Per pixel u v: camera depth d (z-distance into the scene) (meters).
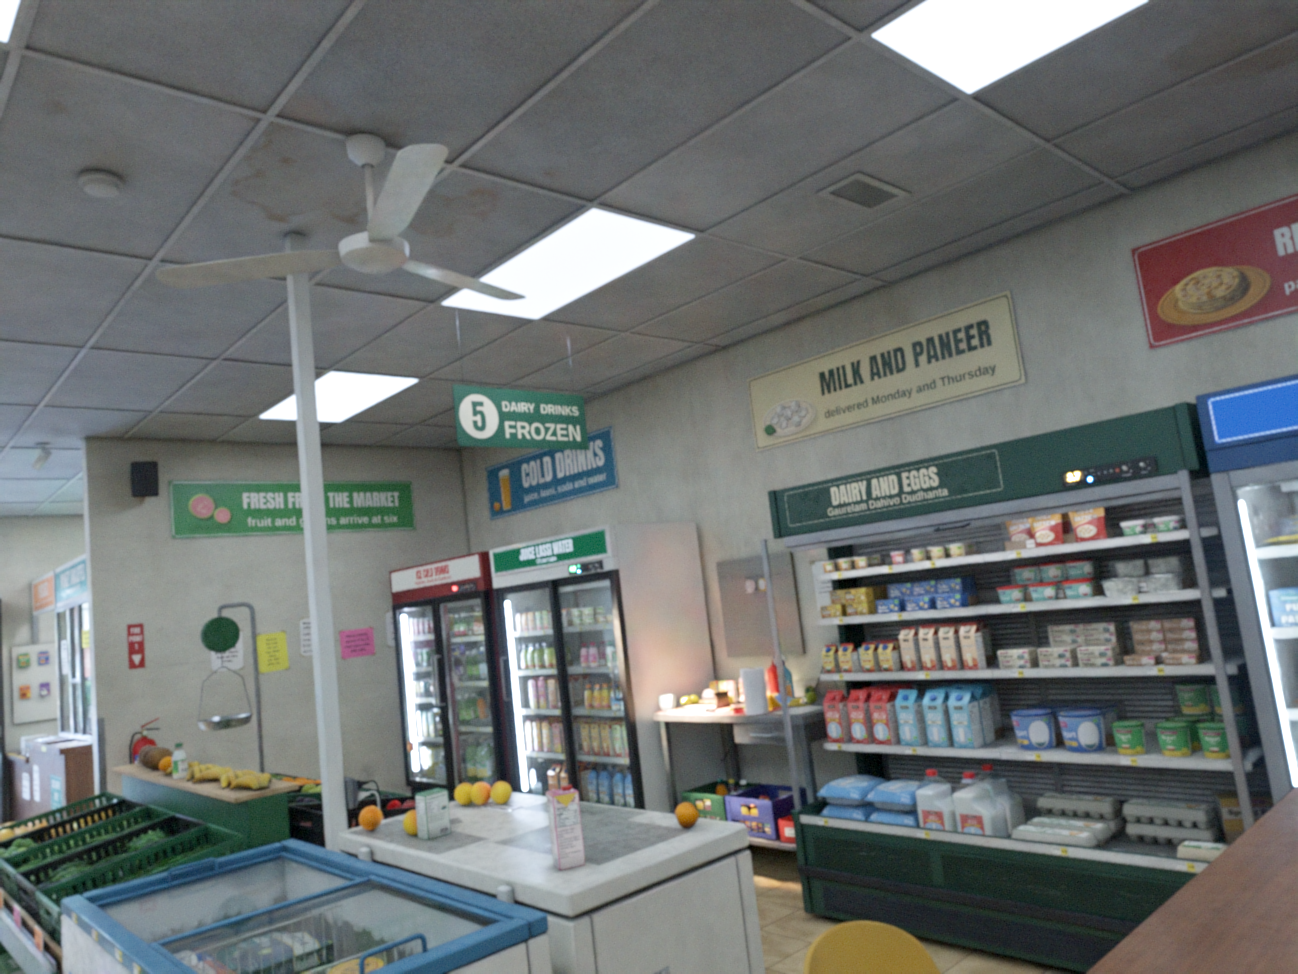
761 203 3.646
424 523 7.747
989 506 3.677
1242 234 3.670
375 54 2.434
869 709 4.288
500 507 7.622
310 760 6.784
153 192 3.022
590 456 6.741
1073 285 4.170
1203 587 3.004
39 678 8.814
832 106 2.975
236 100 2.568
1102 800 3.621
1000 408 4.427
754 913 2.518
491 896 2.398
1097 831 3.486
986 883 3.551
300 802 3.952
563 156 3.099
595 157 3.130
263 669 6.667
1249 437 2.926
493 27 2.377
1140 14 2.657
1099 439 3.359
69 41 2.246
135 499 6.289
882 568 4.304
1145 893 3.128
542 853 2.499
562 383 6.202
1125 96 3.131
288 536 6.954
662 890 2.315
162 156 2.811
